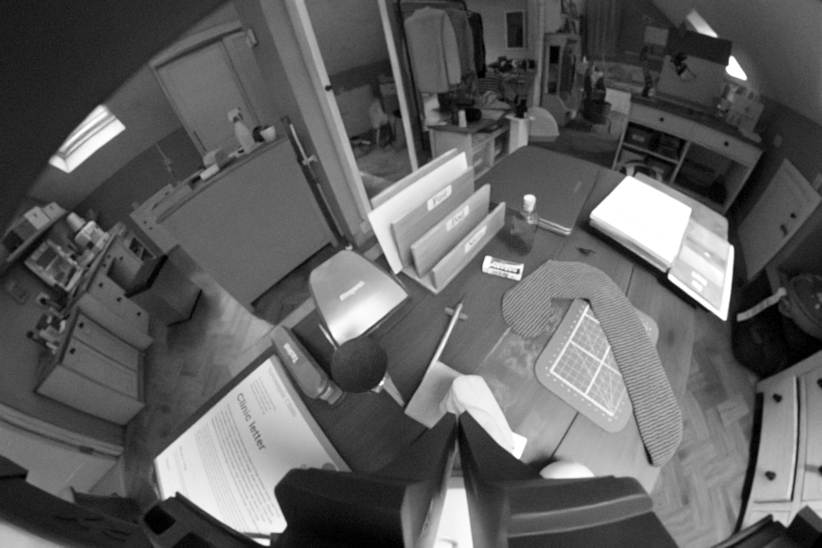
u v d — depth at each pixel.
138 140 1.692
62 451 0.483
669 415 0.160
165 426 0.989
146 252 2.349
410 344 0.306
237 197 1.128
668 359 0.201
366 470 0.211
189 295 1.637
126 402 0.977
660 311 0.243
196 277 1.970
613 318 0.256
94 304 1.044
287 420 0.255
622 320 0.250
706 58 0.808
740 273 0.840
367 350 0.143
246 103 1.939
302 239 1.552
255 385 0.293
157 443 0.910
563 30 1.885
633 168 1.097
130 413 1.011
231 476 0.207
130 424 0.992
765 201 0.710
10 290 0.517
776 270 0.534
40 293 0.776
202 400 1.101
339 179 1.370
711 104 0.955
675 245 0.249
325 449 0.227
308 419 0.254
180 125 2.049
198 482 0.198
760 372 0.467
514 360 0.263
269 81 1.039
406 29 1.604
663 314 0.238
